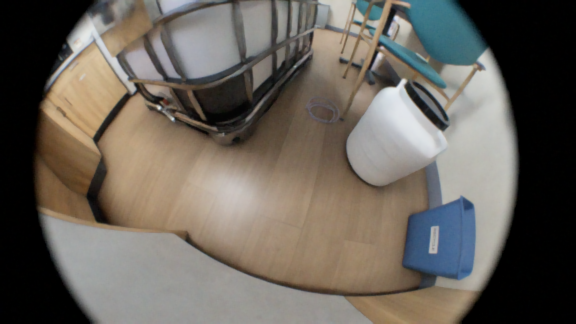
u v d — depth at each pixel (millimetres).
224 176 536
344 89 820
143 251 153
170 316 66
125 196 463
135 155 574
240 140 576
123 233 149
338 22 1761
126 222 405
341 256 404
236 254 410
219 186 517
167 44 190
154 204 465
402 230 424
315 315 161
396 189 512
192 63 266
